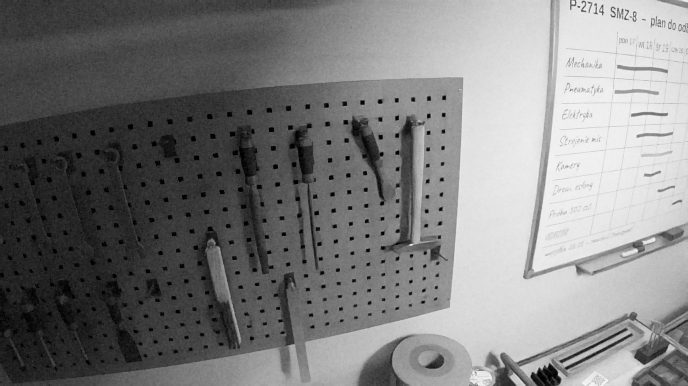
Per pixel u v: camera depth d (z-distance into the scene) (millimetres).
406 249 824
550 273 1152
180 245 726
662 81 1017
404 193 833
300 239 799
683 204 1285
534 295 1165
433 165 830
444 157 831
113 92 632
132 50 618
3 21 522
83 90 613
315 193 773
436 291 963
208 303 788
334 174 770
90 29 580
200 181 696
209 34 651
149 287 732
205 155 682
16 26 532
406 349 963
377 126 761
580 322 1320
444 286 965
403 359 928
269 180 735
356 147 764
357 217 820
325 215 796
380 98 742
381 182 793
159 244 712
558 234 1083
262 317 839
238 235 755
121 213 631
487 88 855
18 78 563
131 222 641
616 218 1154
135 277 719
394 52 764
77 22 568
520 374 1017
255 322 838
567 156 987
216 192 712
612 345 1217
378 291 907
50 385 786
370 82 725
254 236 766
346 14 709
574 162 1003
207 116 679
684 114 1106
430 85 763
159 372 864
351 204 805
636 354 1137
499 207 988
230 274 779
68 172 612
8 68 551
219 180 706
